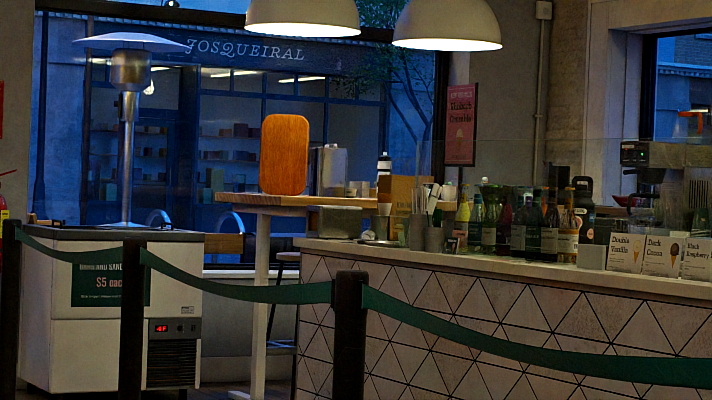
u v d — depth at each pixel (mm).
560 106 8818
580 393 3977
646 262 3817
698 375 1885
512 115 8801
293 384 7268
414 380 4756
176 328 7046
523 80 8834
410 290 4794
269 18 6649
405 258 4780
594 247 4044
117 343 6897
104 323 6862
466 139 4906
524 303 4222
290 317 8096
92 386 6842
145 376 6974
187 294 7067
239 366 7939
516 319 4255
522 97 8834
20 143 7309
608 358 2026
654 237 3804
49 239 6841
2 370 4792
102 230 6846
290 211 6752
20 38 7293
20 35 7292
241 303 7944
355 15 6787
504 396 4298
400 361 4838
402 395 4821
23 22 7298
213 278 7857
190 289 7074
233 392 7263
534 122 8884
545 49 8908
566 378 4035
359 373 2699
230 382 7895
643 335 3752
